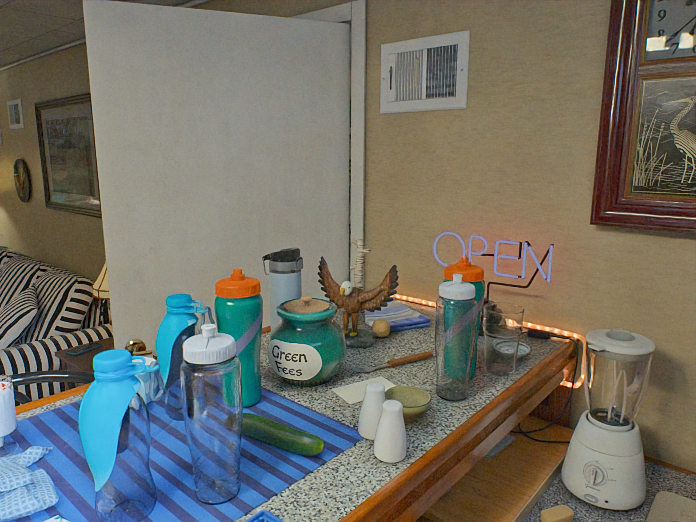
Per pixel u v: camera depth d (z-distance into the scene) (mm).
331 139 1770
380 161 1727
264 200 1727
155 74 1534
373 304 1298
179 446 860
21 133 3904
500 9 1386
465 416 966
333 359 1064
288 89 1685
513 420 1092
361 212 1797
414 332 1422
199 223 1664
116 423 631
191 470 795
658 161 1157
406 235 1703
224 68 1601
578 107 1295
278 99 1679
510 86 1401
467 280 1063
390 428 810
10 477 706
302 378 1056
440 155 1574
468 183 1527
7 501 679
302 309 1076
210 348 668
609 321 1325
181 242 1655
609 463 1094
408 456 837
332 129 1765
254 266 1758
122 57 1494
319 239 1825
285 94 1684
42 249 3982
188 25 1541
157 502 721
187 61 1559
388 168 1710
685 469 1255
